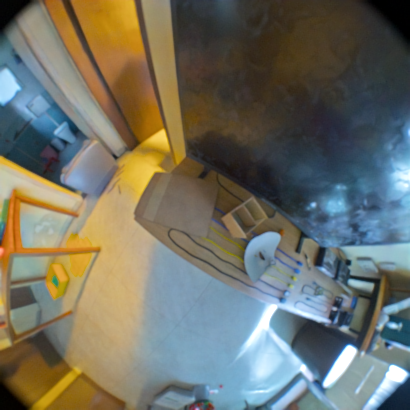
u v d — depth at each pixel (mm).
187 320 629
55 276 511
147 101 792
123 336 495
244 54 58
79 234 778
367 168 54
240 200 379
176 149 606
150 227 338
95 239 785
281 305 259
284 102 88
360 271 267
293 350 396
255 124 146
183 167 415
